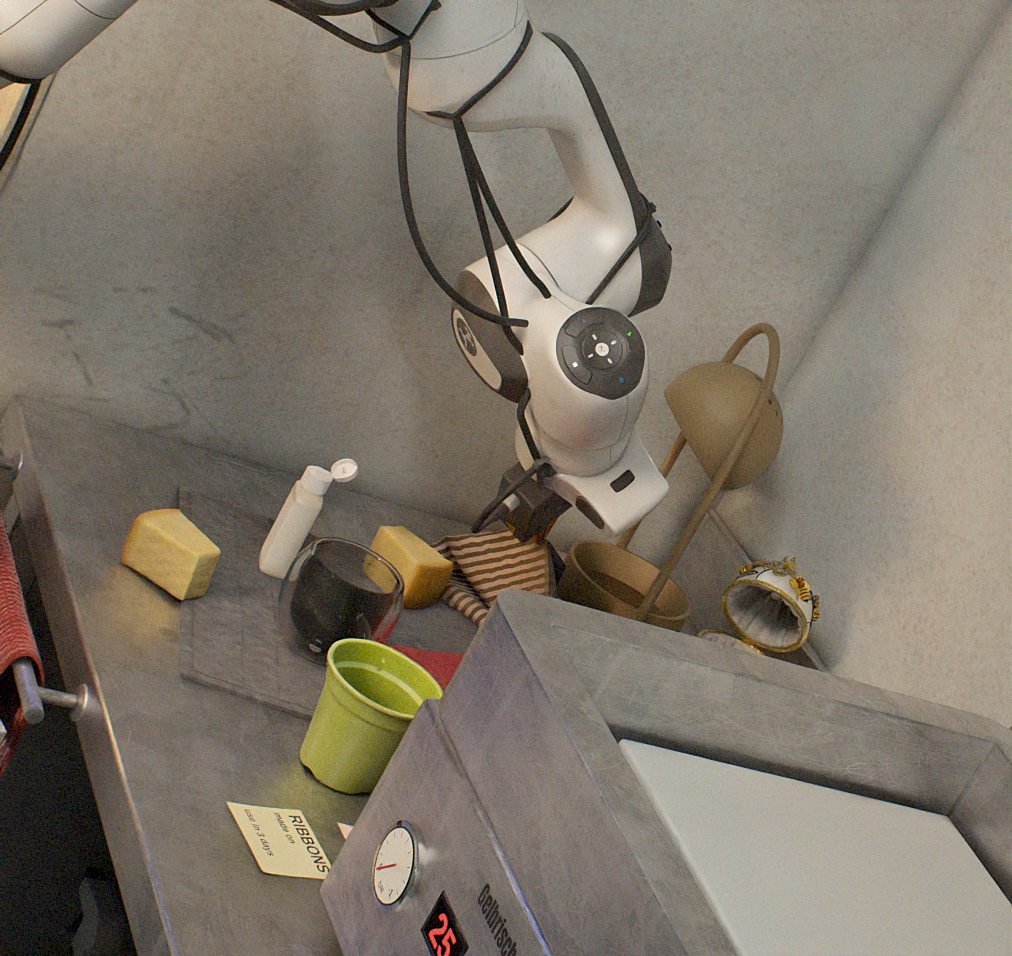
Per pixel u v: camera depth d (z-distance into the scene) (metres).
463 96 1.719
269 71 2.023
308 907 1.611
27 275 2.028
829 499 2.279
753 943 1.427
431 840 1.498
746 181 2.256
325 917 1.611
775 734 1.647
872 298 2.314
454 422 2.261
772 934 1.448
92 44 1.953
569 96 1.791
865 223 2.330
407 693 1.803
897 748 1.699
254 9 1.991
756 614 2.188
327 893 1.589
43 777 2.277
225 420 2.167
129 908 1.566
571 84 1.790
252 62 2.013
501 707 1.475
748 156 2.243
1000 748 1.727
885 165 2.306
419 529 2.247
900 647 2.132
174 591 1.885
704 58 2.175
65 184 2.002
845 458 2.277
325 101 2.055
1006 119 2.224
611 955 1.306
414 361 2.213
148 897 1.547
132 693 1.737
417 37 1.690
